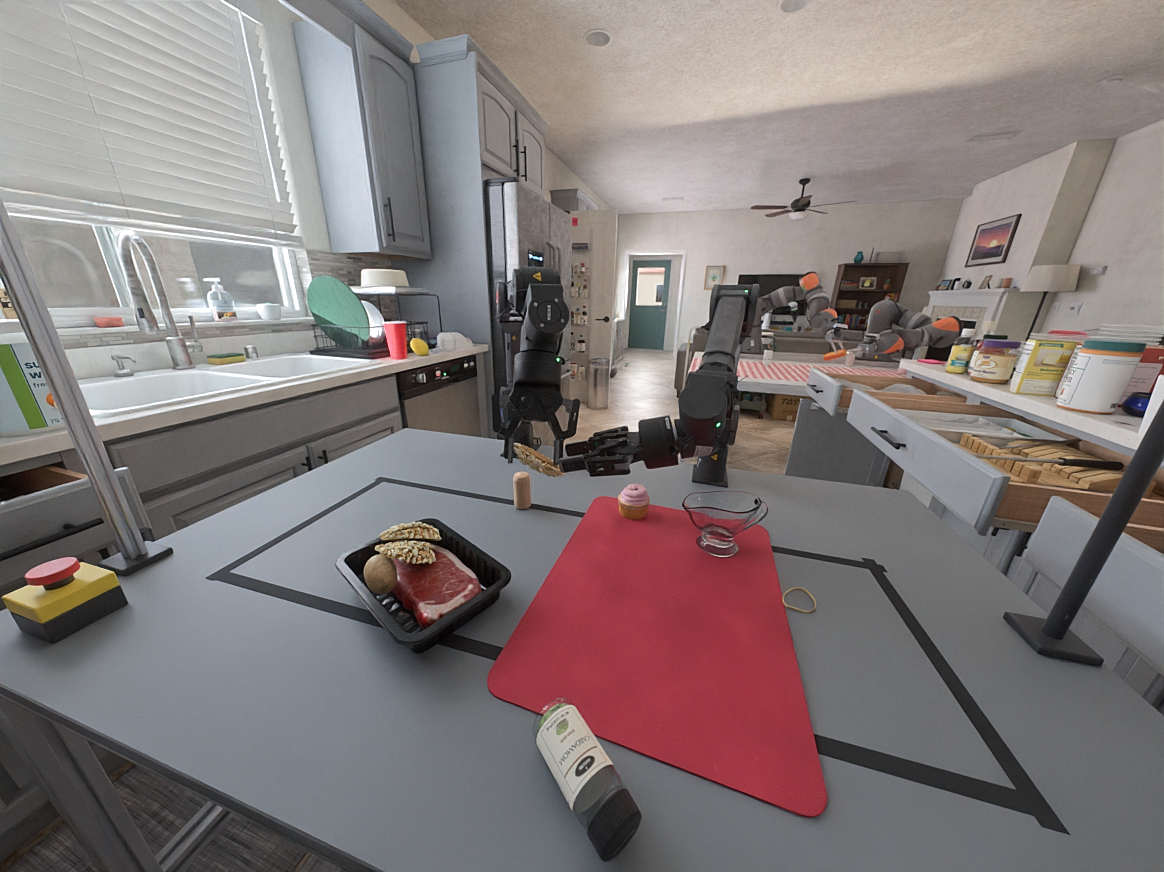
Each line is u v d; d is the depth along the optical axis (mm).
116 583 505
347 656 450
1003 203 4653
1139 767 355
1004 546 1223
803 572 602
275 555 620
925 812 321
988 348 1469
